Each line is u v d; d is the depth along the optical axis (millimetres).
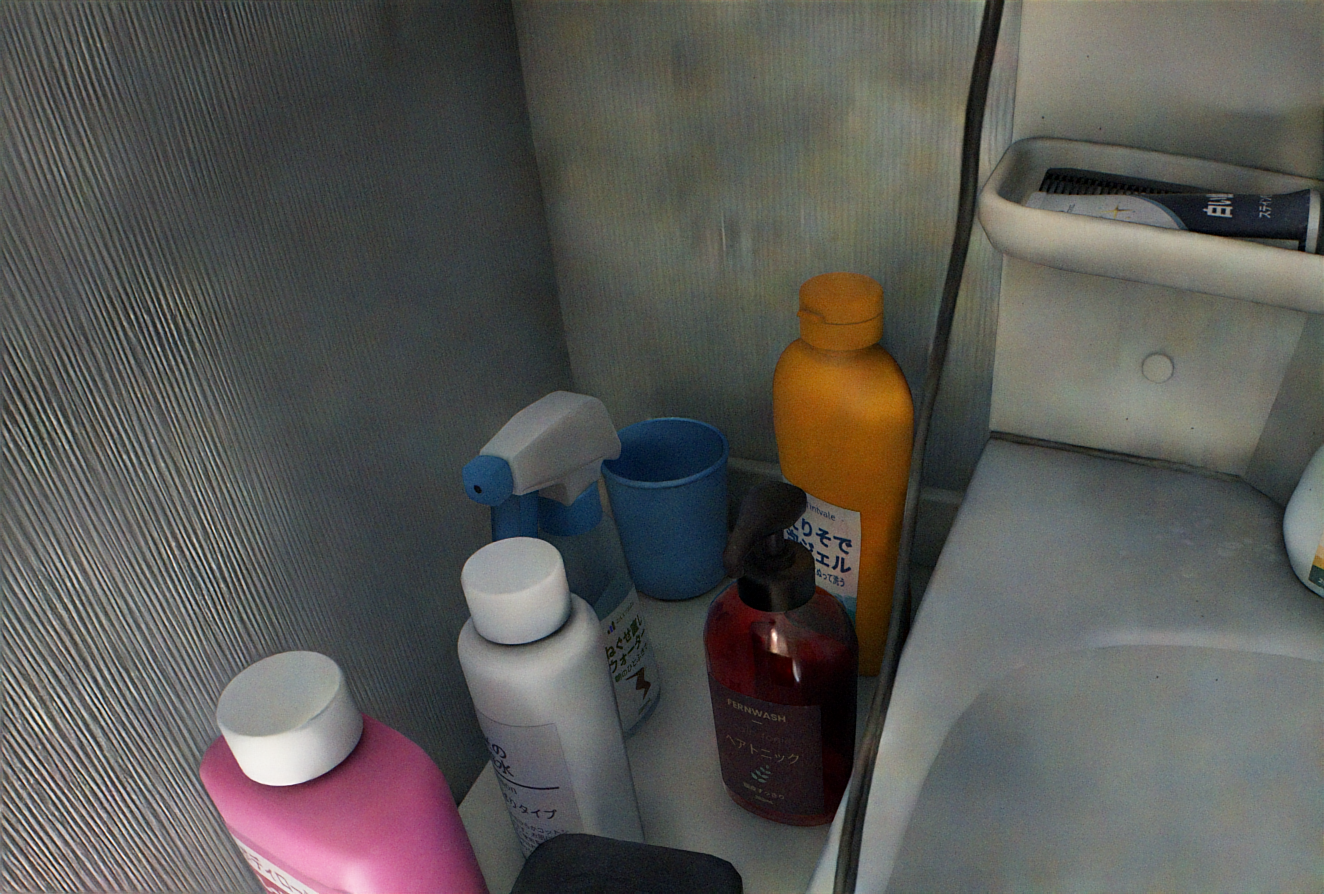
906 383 512
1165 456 582
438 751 626
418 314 509
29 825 366
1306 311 424
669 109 527
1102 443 587
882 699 292
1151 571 529
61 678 366
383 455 514
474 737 662
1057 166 476
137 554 386
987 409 616
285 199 405
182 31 331
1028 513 557
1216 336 525
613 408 678
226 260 386
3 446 319
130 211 337
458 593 608
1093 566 530
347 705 346
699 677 629
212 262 380
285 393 439
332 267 443
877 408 504
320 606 498
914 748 456
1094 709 522
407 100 453
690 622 658
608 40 505
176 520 400
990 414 594
